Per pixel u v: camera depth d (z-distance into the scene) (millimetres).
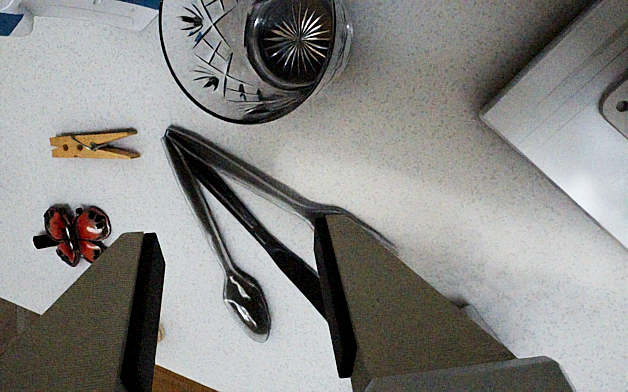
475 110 241
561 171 220
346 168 272
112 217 339
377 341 61
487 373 56
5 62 333
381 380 56
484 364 58
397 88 251
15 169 358
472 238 259
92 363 57
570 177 219
